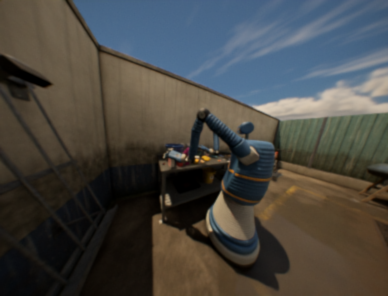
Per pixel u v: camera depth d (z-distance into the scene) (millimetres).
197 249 811
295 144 3081
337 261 768
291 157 3181
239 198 690
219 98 1861
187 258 744
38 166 439
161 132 1440
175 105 1458
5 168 335
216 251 804
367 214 1344
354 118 2115
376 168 1592
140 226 975
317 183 2340
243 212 747
